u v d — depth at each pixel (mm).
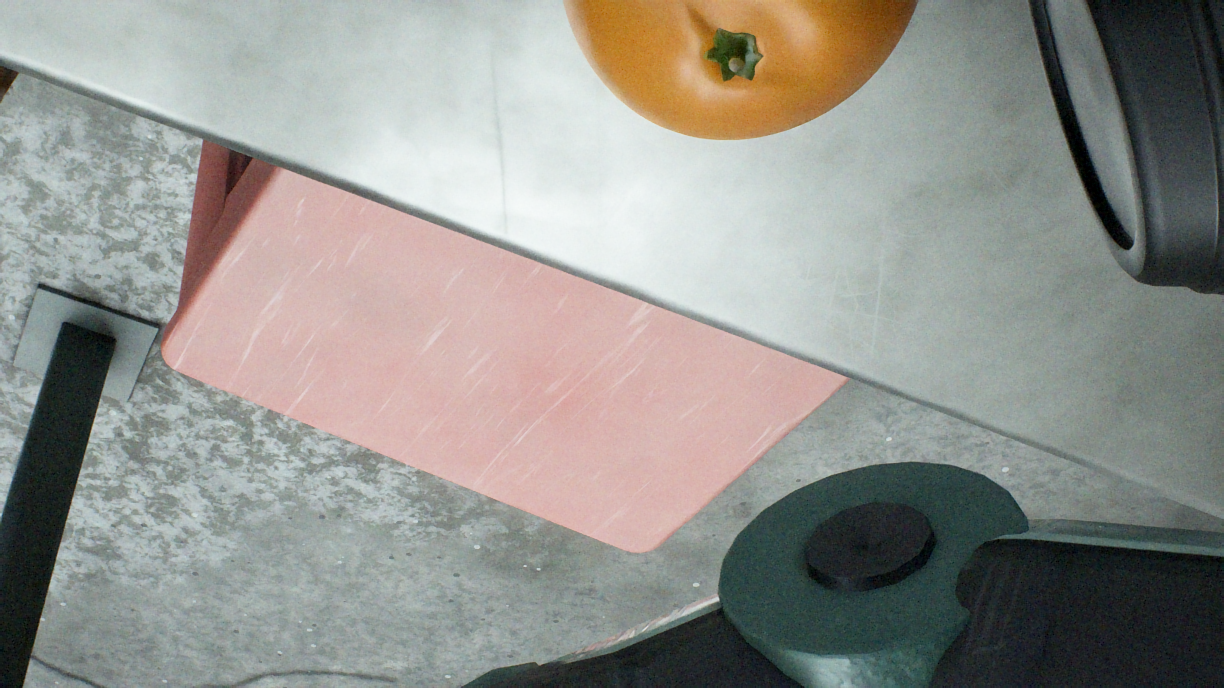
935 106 255
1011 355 299
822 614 58
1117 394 307
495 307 694
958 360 300
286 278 681
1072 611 53
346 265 675
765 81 190
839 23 185
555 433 756
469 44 247
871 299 288
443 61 249
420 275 679
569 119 258
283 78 252
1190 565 53
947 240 277
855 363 301
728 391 734
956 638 55
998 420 313
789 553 62
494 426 753
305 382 730
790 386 731
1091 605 53
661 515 803
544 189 269
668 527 811
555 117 258
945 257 280
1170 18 178
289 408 744
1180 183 184
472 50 248
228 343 711
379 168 266
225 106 256
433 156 264
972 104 255
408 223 657
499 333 706
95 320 1329
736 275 284
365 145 262
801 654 56
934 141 261
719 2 185
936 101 255
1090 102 214
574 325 702
